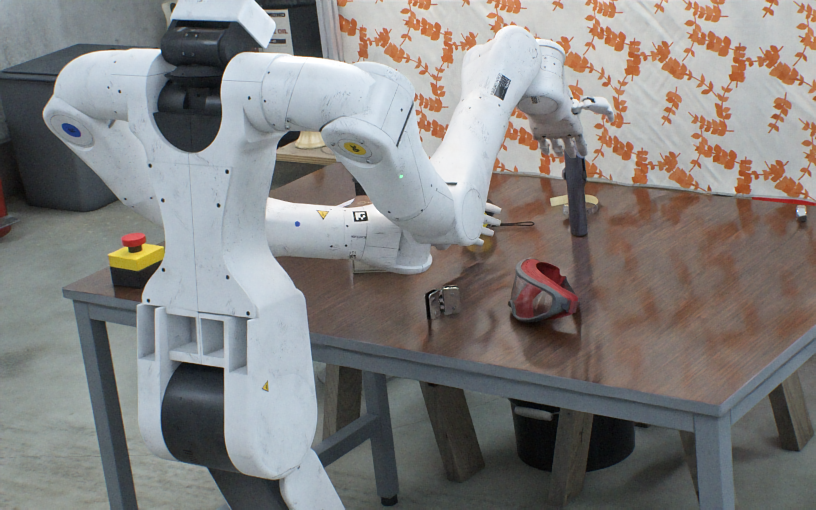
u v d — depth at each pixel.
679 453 3.926
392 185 2.297
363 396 4.404
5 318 5.216
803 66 2.996
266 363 2.359
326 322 2.767
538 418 3.839
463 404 3.928
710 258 2.857
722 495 2.392
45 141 6.124
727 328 2.575
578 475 3.761
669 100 3.163
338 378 4.028
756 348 2.496
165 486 4.040
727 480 2.399
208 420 2.380
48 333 5.059
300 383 2.429
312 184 3.484
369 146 2.235
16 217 6.182
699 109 3.127
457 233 2.432
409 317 2.750
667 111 3.173
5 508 4.020
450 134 2.535
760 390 2.452
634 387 2.414
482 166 2.500
